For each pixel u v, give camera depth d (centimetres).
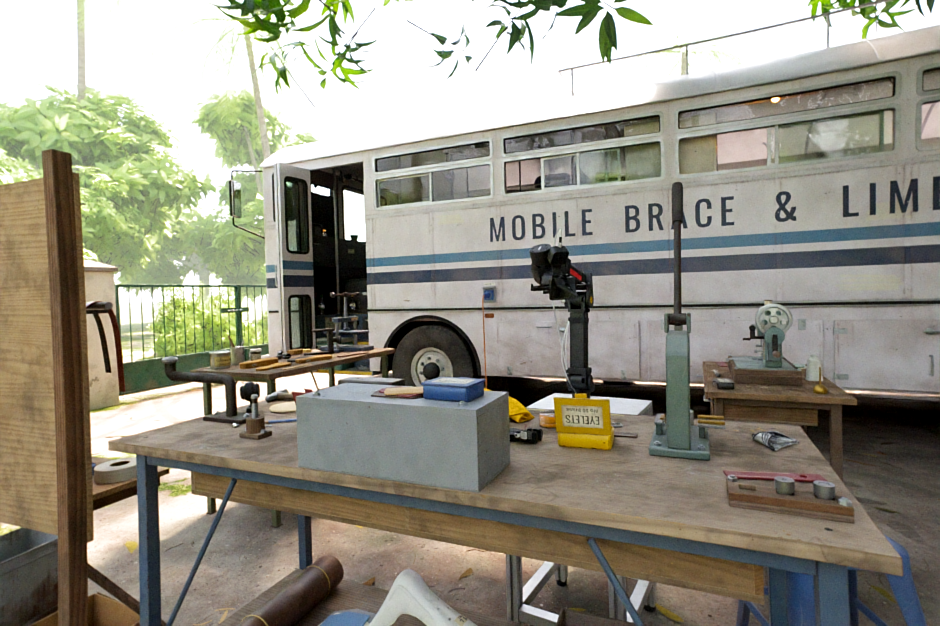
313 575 149.0
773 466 91.4
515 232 432.9
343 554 226.7
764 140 551.0
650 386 595.0
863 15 491.3
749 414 198.1
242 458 104.6
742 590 77.6
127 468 152.2
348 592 155.9
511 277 435.9
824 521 70.0
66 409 134.6
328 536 244.2
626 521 73.4
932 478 299.0
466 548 229.1
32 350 146.9
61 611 136.4
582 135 567.3
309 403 96.8
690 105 375.7
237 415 138.3
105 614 178.2
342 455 94.1
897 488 284.9
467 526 95.9
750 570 77.0
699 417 108.4
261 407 153.3
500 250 438.8
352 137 523.5
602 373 405.4
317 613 146.1
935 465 319.7
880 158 332.1
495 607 185.4
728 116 516.0
